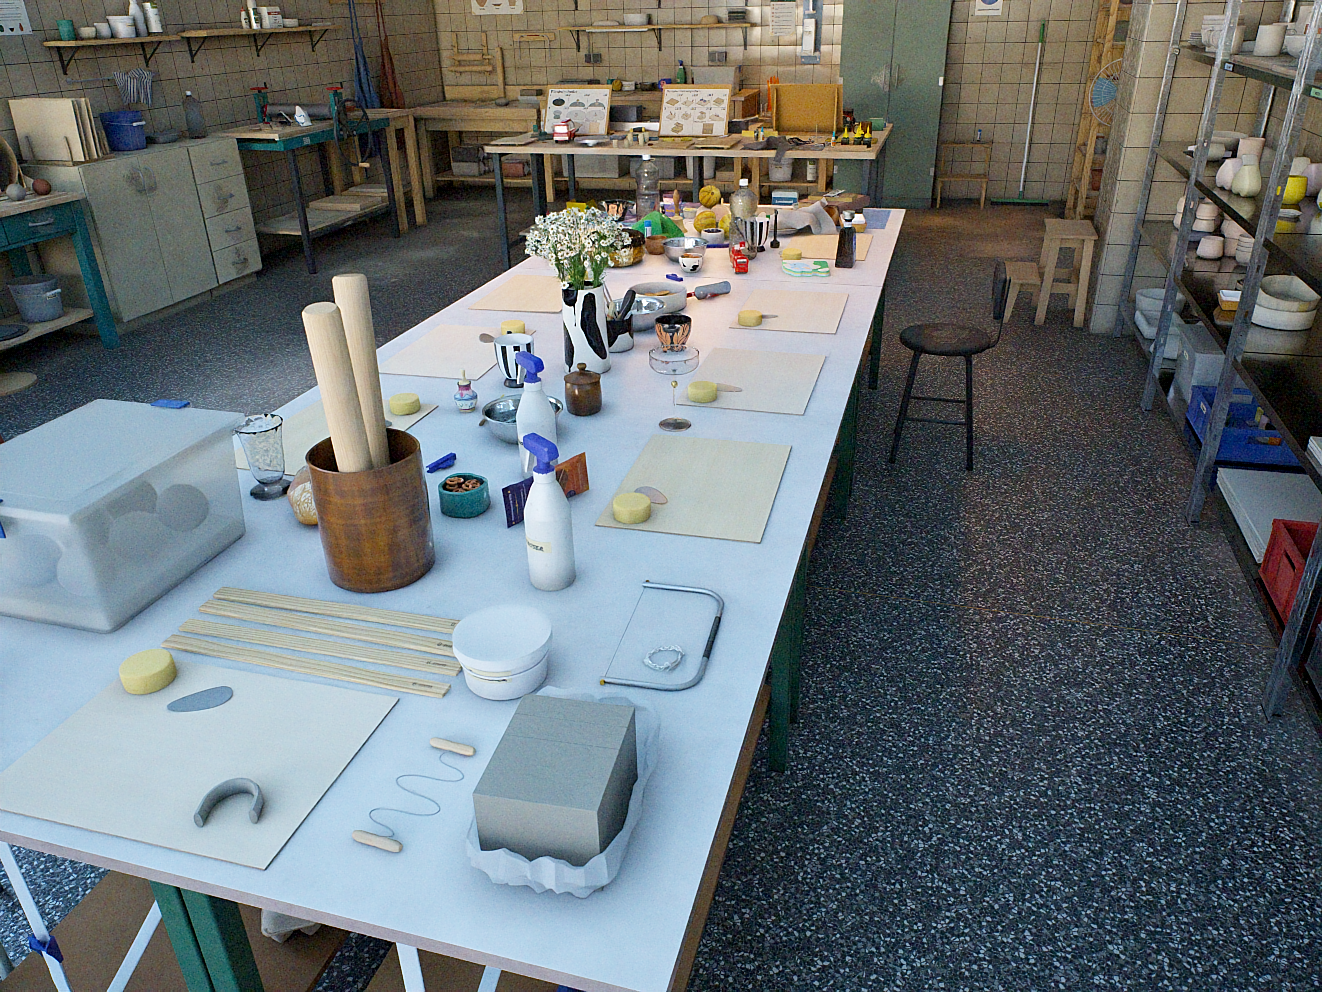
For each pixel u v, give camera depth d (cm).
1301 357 290.2
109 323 511.4
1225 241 400.2
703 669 130.9
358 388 148.7
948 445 381.9
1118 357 468.1
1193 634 267.0
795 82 831.1
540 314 284.0
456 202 875.7
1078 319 509.6
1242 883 192.7
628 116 661.4
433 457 195.9
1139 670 253.5
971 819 209.2
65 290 532.7
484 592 150.6
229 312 573.9
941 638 268.1
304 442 203.2
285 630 142.6
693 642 137.6
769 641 137.4
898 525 325.5
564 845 97.4
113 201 516.0
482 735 121.1
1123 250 478.9
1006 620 275.0
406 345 261.0
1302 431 242.3
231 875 102.5
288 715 124.8
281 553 162.8
